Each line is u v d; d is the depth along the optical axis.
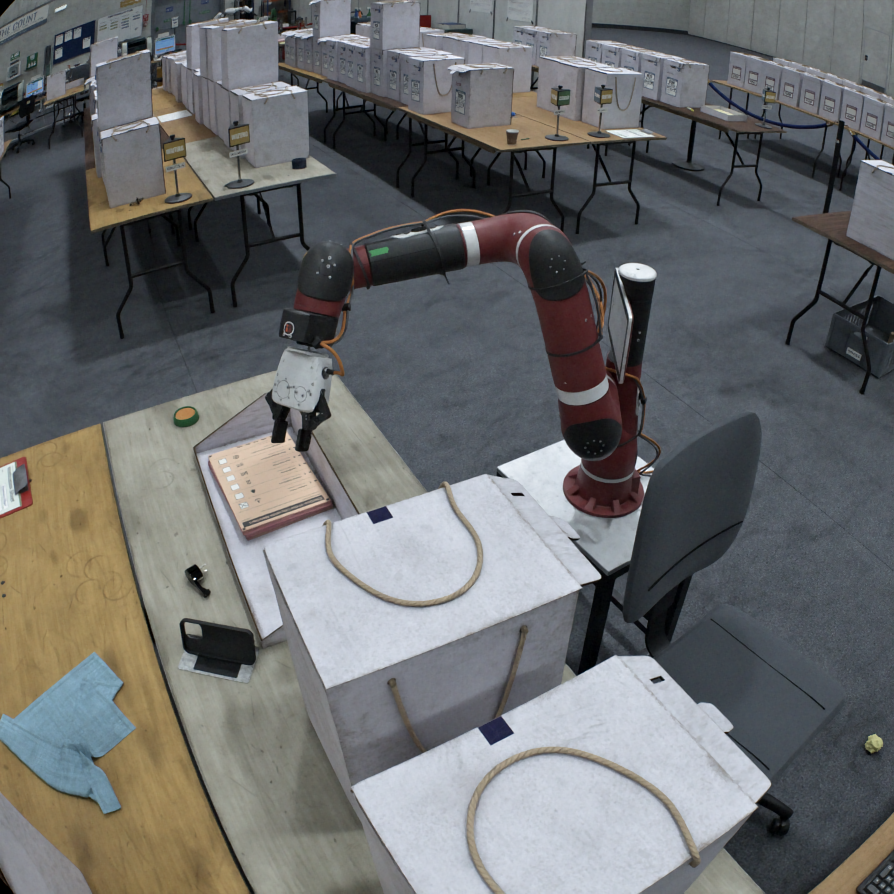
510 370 3.591
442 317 4.002
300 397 1.252
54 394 3.306
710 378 3.622
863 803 1.789
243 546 1.529
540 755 0.737
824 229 3.401
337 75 6.337
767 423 3.331
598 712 0.782
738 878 0.977
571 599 0.933
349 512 1.526
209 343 3.719
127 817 0.994
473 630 0.870
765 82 7.156
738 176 6.754
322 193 5.694
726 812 0.677
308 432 1.270
